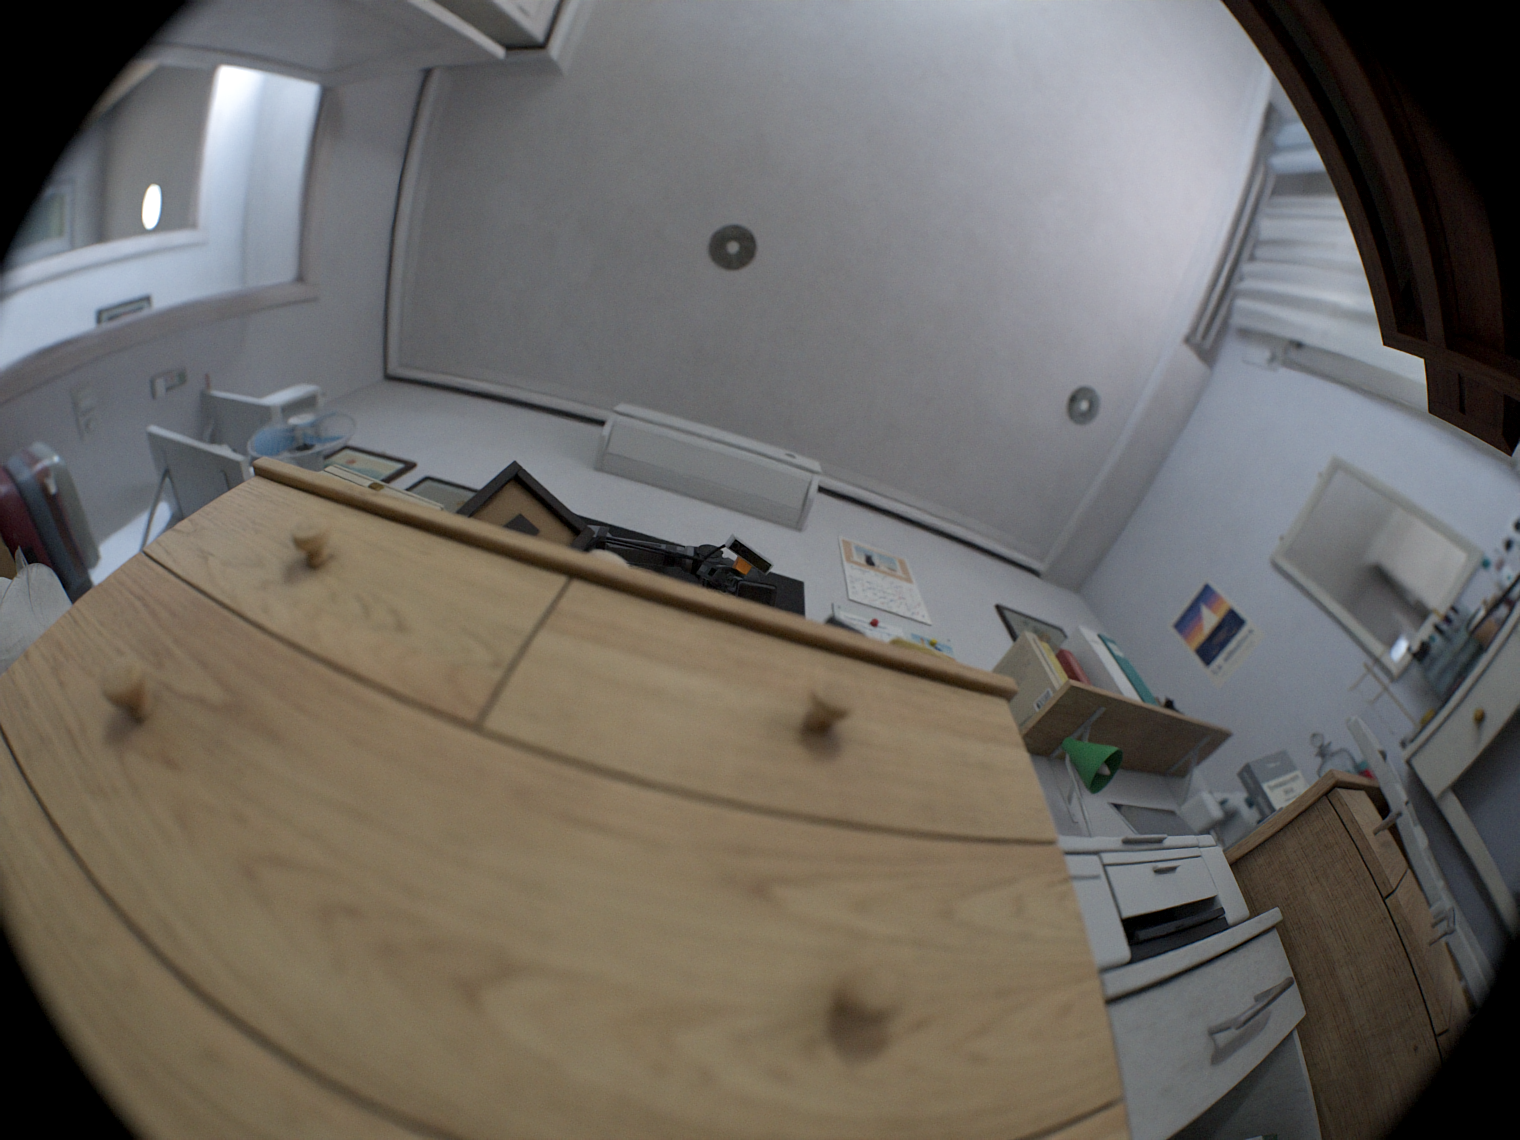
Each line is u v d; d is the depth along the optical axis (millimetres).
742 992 166
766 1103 124
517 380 1803
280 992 80
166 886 72
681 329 1682
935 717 367
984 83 942
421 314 1585
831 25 865
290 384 1142
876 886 231
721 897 204
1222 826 787
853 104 1083
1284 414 1043
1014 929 221
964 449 1903
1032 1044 157
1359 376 658
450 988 123
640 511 1399
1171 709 1081
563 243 1451
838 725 328
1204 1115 167
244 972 75
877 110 1089
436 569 314
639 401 1872
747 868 221
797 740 305
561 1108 100
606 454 1499
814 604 1290
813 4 805
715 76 1032
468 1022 115
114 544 449
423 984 119
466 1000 122
